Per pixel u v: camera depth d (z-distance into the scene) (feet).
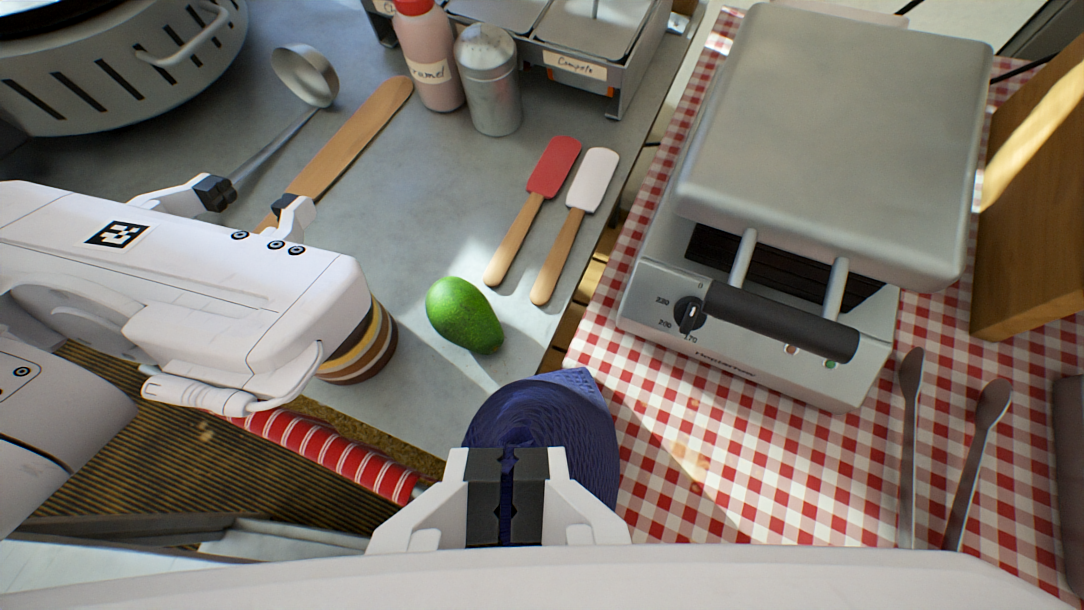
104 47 1.730
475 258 1.742
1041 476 1.402
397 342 1.602
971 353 1.555
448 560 0.289
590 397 1.327
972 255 1.709
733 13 2.314
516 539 0.419
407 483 1.566
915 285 1.069
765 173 1.131
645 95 2.094
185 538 2.897
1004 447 1.434
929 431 1.452
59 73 1.718
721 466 1.412
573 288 1.680
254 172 1.934
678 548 0.309
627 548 0.306
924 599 0.290
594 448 0.859
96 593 0.271
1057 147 1.556
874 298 1.317
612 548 0.305
